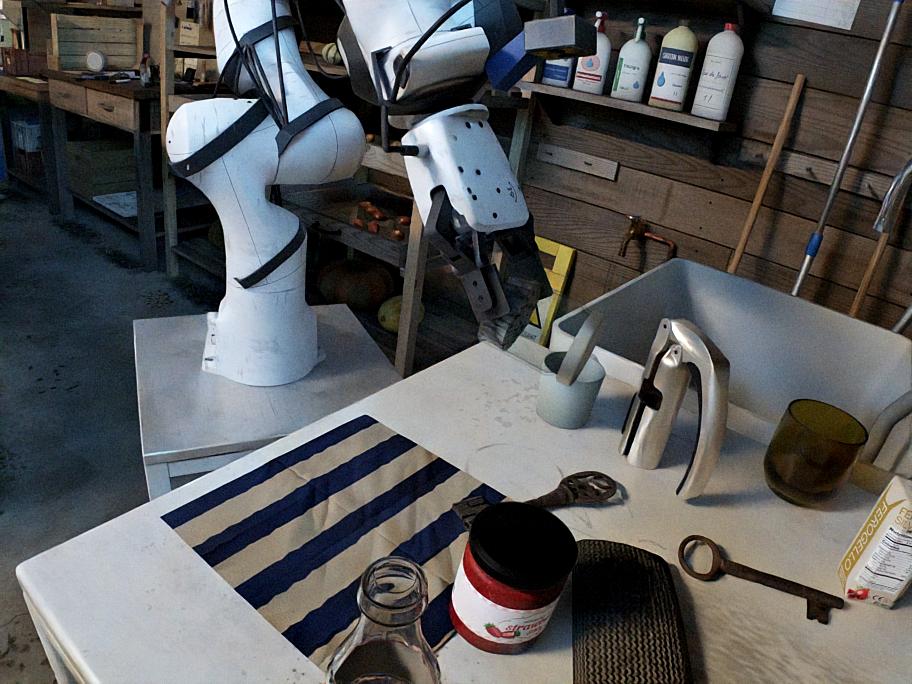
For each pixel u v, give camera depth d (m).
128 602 0.356
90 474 1.580
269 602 0.374
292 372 0.870
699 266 1.199
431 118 0.473
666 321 0.527
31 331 2.198
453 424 0.593
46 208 3.511
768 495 0.552
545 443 0.585
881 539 0.411
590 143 1.958
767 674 0.371
